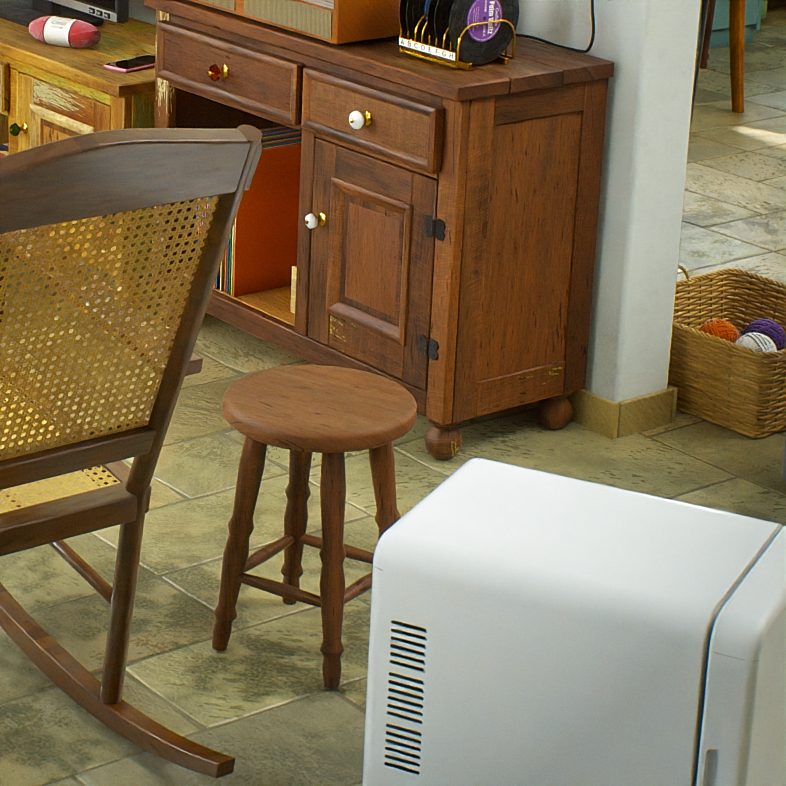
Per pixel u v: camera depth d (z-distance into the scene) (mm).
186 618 3751
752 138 6826
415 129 4254
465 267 4279
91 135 2732
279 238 4932
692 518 2946
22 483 3066
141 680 3547
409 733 2918
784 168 6507
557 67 4297
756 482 4336
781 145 6752
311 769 3301
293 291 4796
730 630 2675
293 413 3486
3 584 3859
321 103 4475
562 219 4405
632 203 4409
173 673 3570
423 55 4319
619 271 4459
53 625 3719
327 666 3518
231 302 4869
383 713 2929
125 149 2747
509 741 2847
